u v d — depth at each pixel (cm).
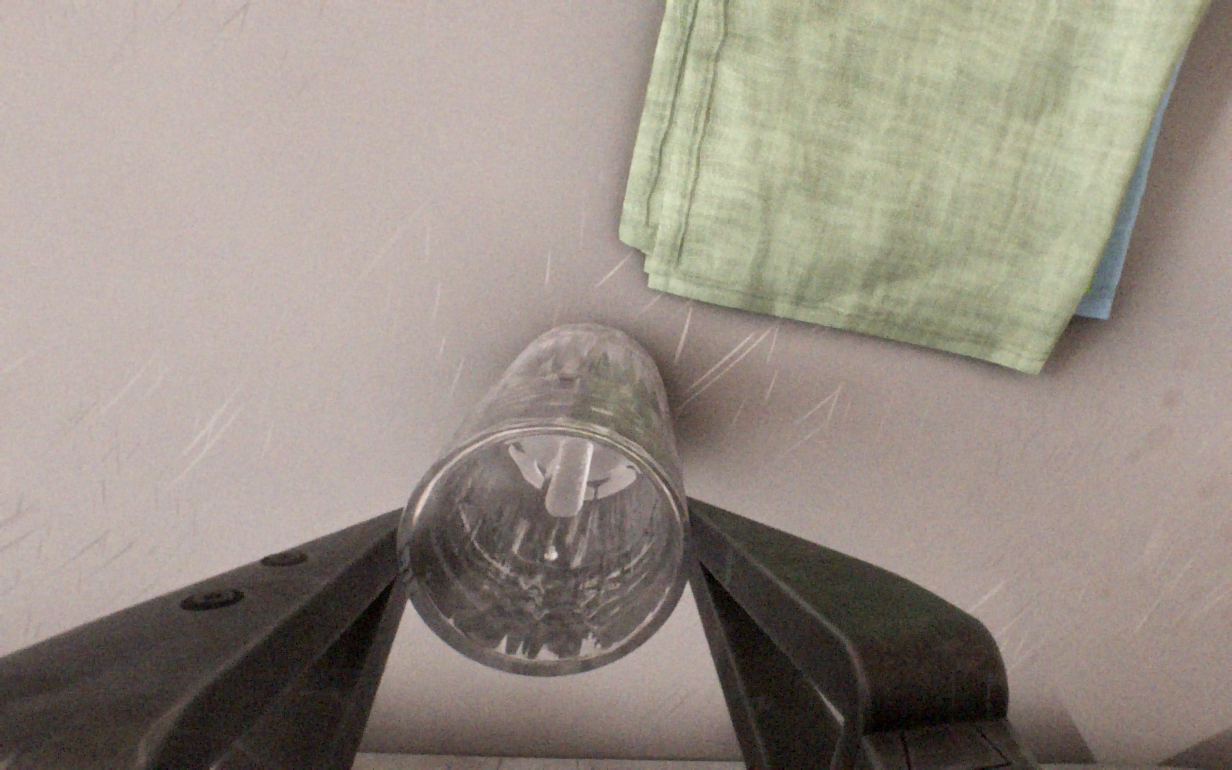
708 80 17.4
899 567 24.3
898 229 19.1
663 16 17.8
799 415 21.9
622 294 20.0
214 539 20.8
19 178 17.4
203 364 19.1
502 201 18.8
